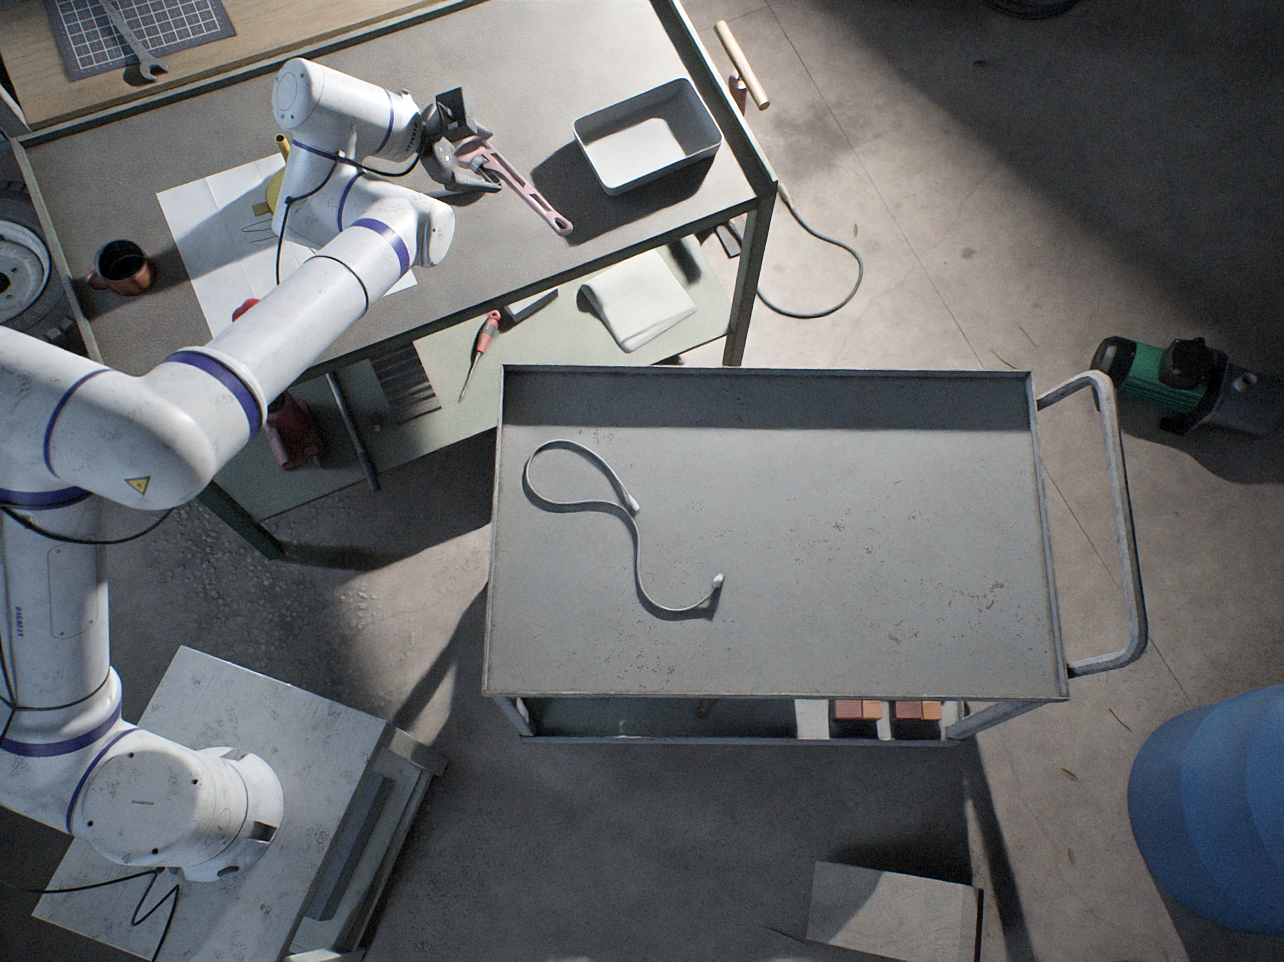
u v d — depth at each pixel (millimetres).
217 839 1631
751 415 1938
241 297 1981
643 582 1836
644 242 2050
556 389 1943
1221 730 2194
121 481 1228
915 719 2293
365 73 2140
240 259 2005
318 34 2213
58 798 1559
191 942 1749
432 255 1681
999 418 1950
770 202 2121
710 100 2146
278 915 1764
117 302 1970
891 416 1945
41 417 1226
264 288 1988
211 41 2196
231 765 1726
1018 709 1910
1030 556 1870
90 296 1972
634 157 2096
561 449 1907
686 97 2140
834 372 1949
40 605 1392
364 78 2136
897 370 1942
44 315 2668
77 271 1987
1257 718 2081
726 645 1806
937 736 2344
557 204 2062
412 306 1986
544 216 1869
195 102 2106
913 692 1791
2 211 2758
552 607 1818
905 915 2299
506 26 2185
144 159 2064
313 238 1688
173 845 1527
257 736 1850
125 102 2167
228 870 1738
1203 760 2203
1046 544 1861
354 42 2151
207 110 2102
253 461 2474
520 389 1941
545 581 1832
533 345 2586
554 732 2322
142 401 1242
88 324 1946
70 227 2014
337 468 2474
